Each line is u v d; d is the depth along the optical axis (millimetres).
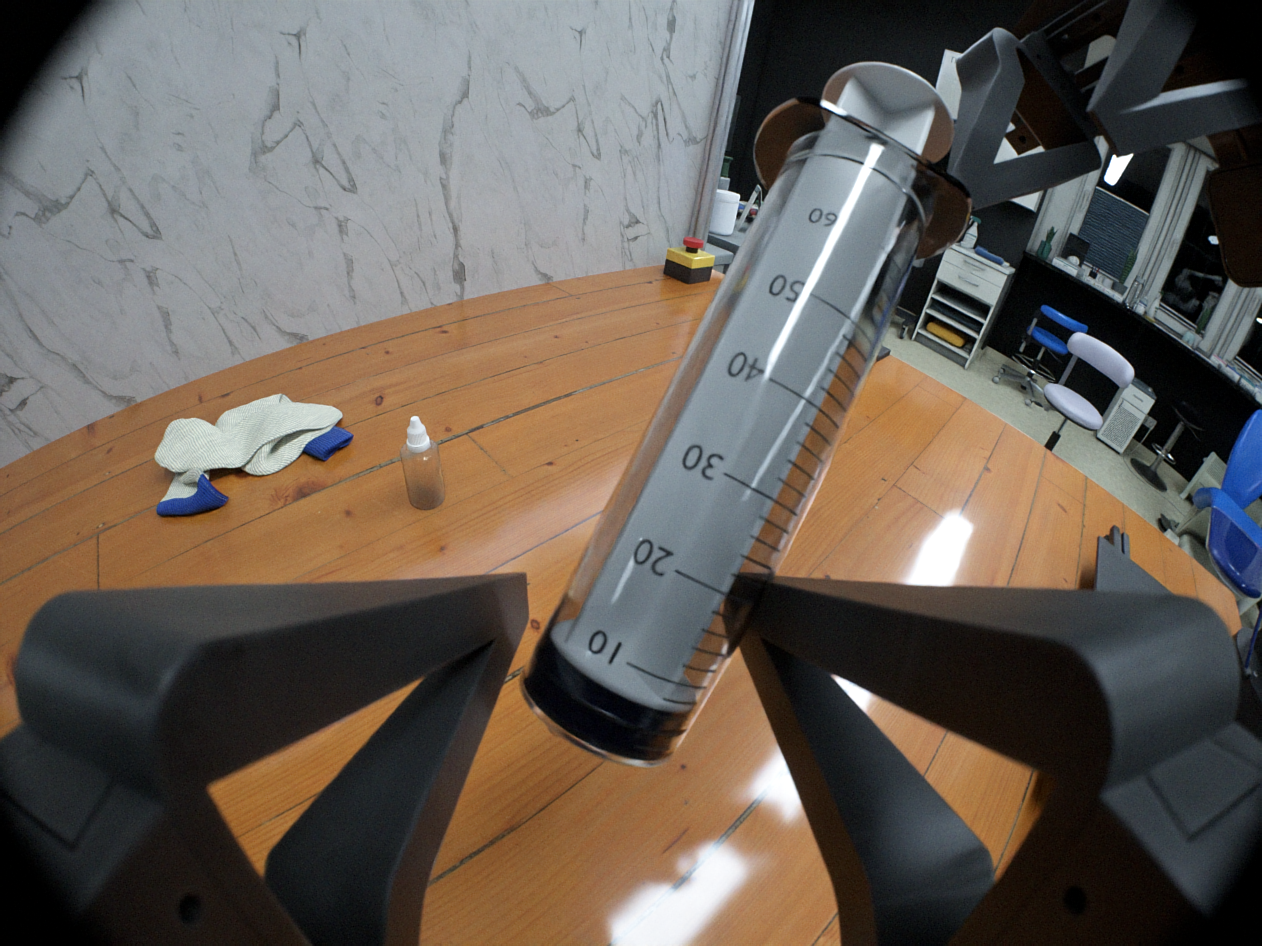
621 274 925
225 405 466
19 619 212
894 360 817
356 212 546
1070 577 444
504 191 680
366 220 562
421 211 610
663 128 801
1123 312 2734
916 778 52
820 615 59
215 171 386
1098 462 2686
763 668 77
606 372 617
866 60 3172
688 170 905
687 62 736
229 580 308
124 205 325
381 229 585
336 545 356
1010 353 3594
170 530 326
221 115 353
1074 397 2038
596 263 892
